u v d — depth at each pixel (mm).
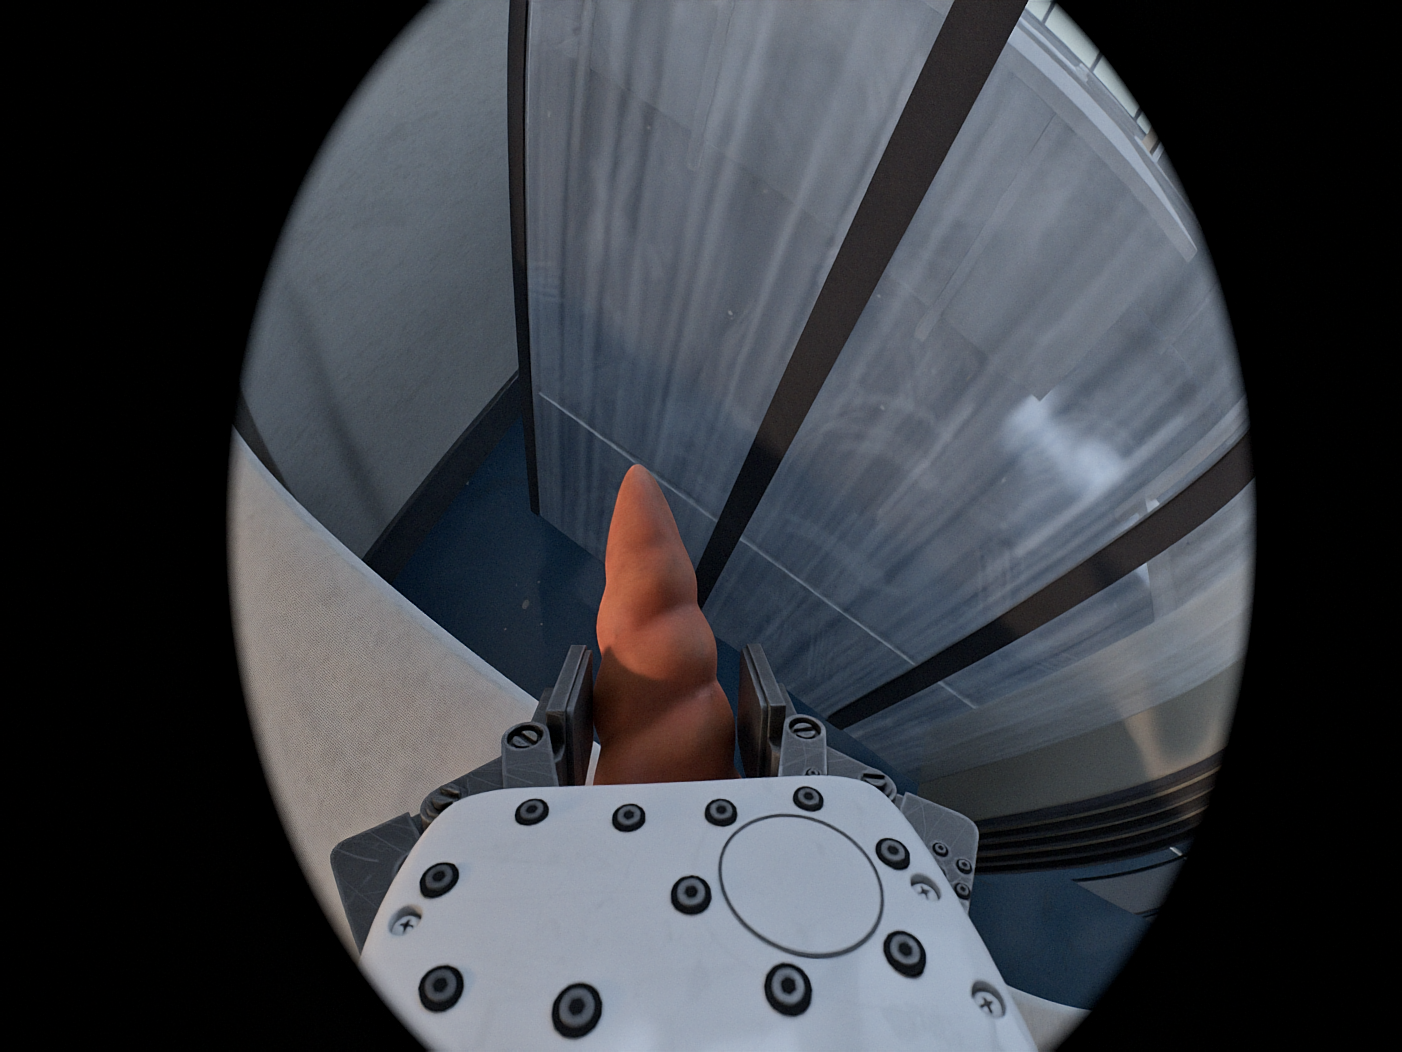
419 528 934
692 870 70
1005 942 1043
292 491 580
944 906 68
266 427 493
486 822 76
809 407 509
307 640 183
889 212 357
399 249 607
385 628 199
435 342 772
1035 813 682
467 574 975
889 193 348
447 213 667
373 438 715
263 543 189
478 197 716
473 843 71
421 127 543
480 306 851
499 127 684
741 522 687
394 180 543
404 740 185
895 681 785
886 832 82
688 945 57
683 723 145
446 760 188
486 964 52
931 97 296
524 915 59
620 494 183
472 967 51
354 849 81
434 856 68
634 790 89
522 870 67
